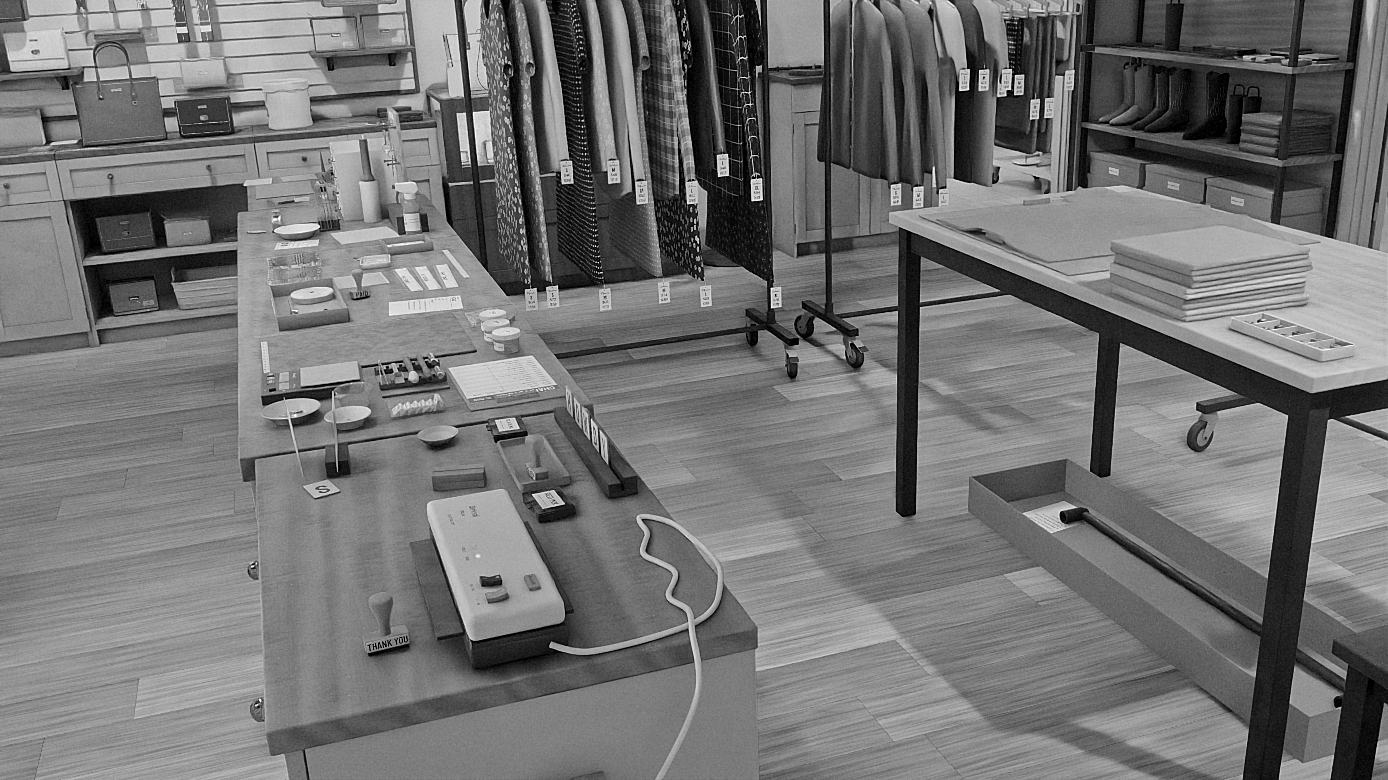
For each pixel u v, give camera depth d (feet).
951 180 27.802
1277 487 12.201
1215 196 21.175
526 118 13.943
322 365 7.106
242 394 6.966
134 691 9.593
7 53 17.531
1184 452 13.096
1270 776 7.707
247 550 11.813
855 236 22.067
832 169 21.346
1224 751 8.365
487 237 19.523
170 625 10.531
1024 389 15.073
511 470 5.704
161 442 14.567
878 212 21.854
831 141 17.055
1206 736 8.527
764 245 14.887
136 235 18.442
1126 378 15.292
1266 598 7.411
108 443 14.605
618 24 13.666
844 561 11.130
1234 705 8.762
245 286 9.267
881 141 15.293
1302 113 20.103
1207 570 10.457
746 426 14.300
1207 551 10.422
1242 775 8.122
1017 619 10.076
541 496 5.406
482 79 19.345
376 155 11.298
